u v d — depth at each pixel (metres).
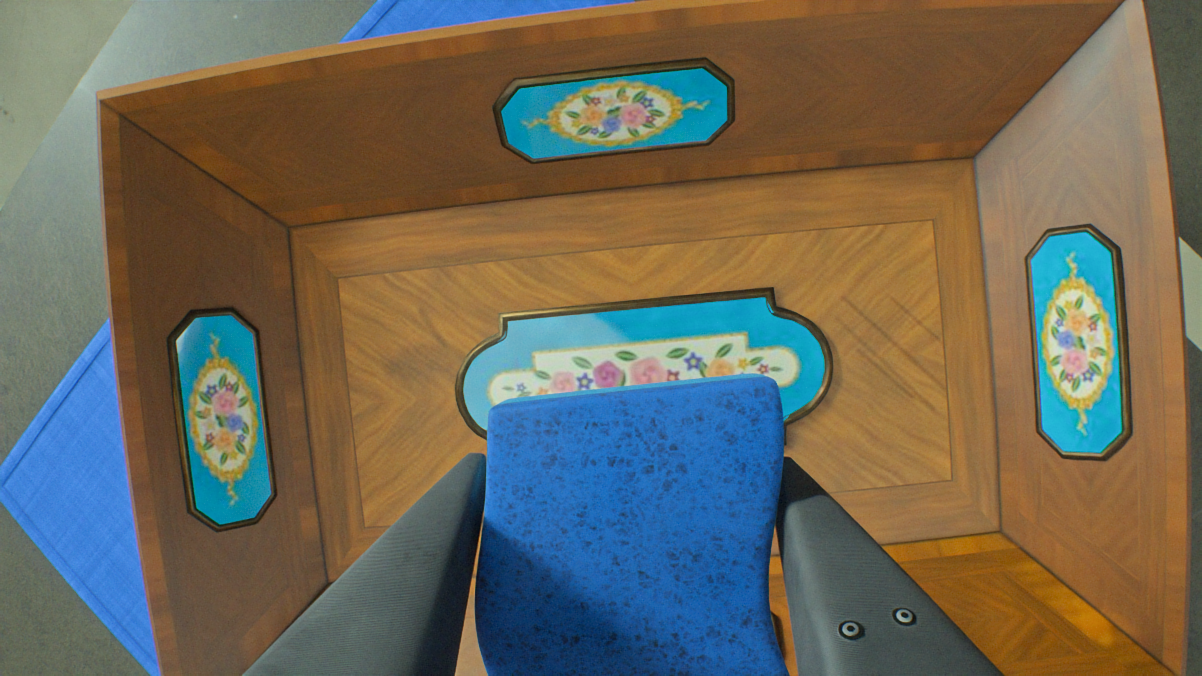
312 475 0.340
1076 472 0.293
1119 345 0.275
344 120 0.298
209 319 0.311
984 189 0.313
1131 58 0.261
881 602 0.144
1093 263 0.279
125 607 0.390
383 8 0.365
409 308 0.335
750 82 0.289
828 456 0.324
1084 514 0.291
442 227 0.332
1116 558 0.282
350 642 0.137
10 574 0.400
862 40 0.276
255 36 0.374
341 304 0.337
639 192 0.326
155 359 0.298
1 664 0.404
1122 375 0.274
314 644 0.136
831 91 0.292
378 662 0.133
